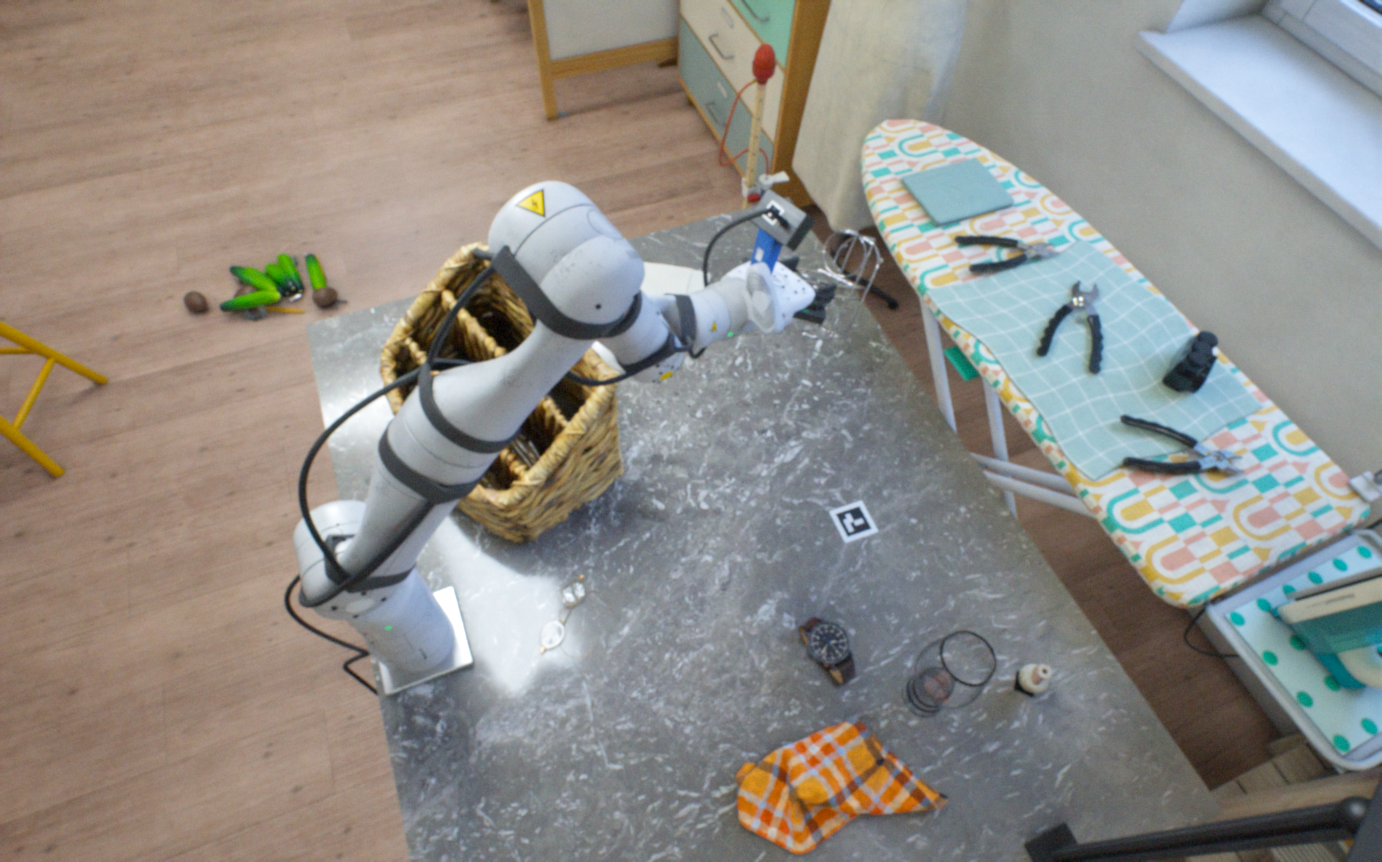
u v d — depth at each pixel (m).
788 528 1.154
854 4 1.688
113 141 2.788
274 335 2.326
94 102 2.906
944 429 1.261
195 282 2.432
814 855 0.918
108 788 1.641
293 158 2.769
